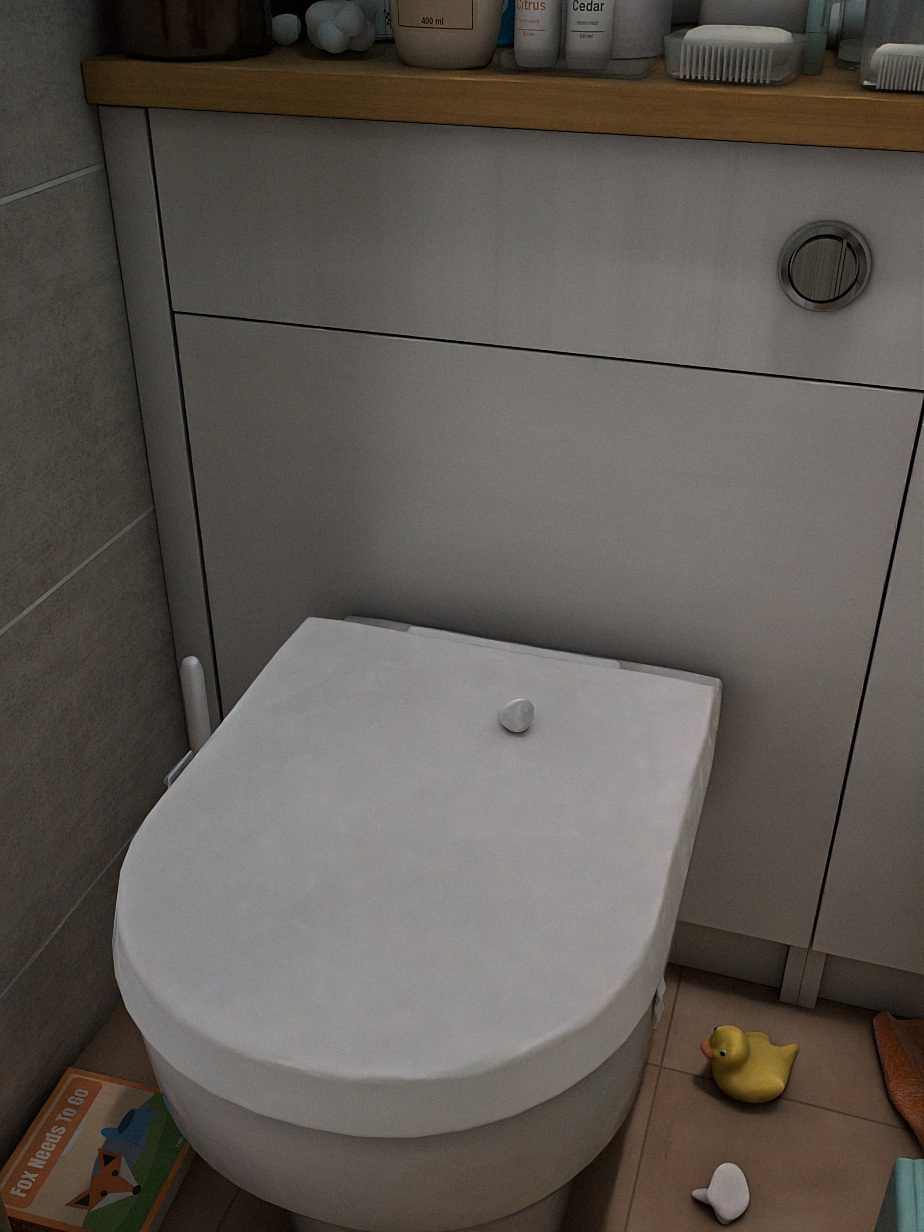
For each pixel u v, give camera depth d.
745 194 0.867
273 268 1.008
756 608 1.027
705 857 1.177
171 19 0.923
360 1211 0.732
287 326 1.031
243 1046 0.675
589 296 0.938
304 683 0.969
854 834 1.110
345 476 1.087
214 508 1.149
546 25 0.874
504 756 0.889
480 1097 0.670
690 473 0.985
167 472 1.145
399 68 0.913
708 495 0.990
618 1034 0.717
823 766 1.084
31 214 0.929
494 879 0.782
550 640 1.107
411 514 1.085
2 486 0.949
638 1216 1.063
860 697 1.039
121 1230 1.028
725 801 1.136
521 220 0.925
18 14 0.880
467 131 0.904
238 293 1.029
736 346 0.923
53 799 1.087
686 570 1.029
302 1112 0.673
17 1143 1.123
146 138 0.985
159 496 1.162
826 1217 1.063
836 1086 1.178
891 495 0.943
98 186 1.005
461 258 0.954
